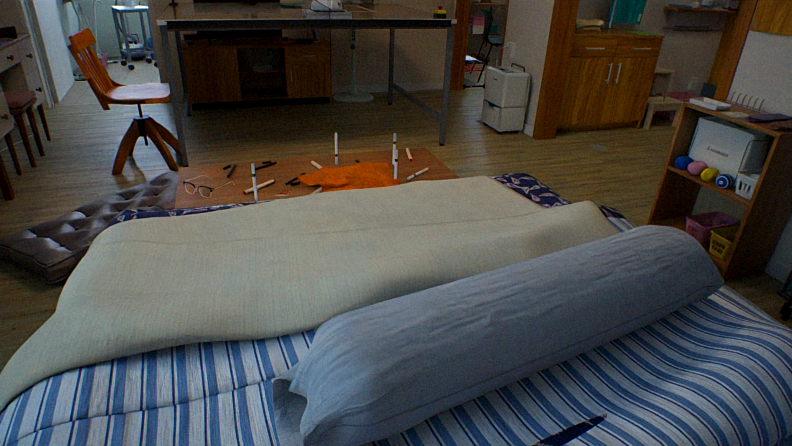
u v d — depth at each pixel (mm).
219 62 4264
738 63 2353
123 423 752
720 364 878
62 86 4688
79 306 944
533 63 3955
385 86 5286
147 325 888
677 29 4578
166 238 1305
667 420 777
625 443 739
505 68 4054
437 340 739
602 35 3862
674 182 2543
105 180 3001
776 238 2251
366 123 4245
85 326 885
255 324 950
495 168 3424
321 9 3051
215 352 922
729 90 2414
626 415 805
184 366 882
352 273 1059
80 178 3015
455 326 759
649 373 916
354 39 4703
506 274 865
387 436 742
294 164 2108
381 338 721
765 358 870
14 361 860
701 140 2386
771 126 1983
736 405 797
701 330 1018
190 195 1801
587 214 1393
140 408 782
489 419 817
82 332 871
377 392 684
